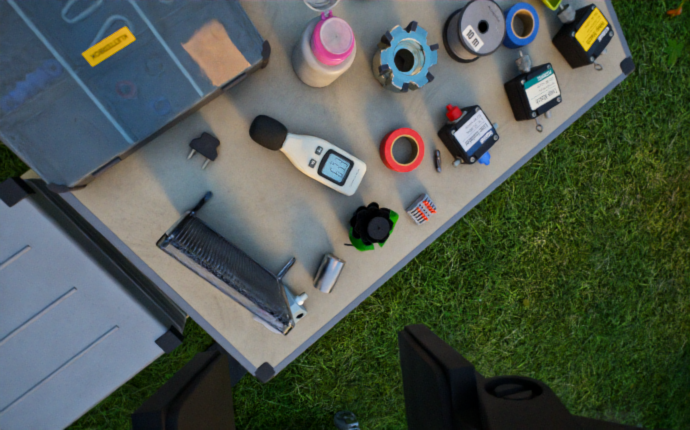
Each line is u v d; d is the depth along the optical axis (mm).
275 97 466
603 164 1526
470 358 1537
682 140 1615
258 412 1329
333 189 509
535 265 1533
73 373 529
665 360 1868
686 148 1630
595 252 1607
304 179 496
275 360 535
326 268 500
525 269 1524
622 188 1570
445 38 507
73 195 428
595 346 1709
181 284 480
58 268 499
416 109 518
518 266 1496
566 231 1529
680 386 1924
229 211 478
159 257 466
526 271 1520
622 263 1654
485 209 1392
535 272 1533
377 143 513
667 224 1676
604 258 1627
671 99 1541
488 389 69
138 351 547
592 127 1476
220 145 460
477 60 528
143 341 546
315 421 1378
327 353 1357
